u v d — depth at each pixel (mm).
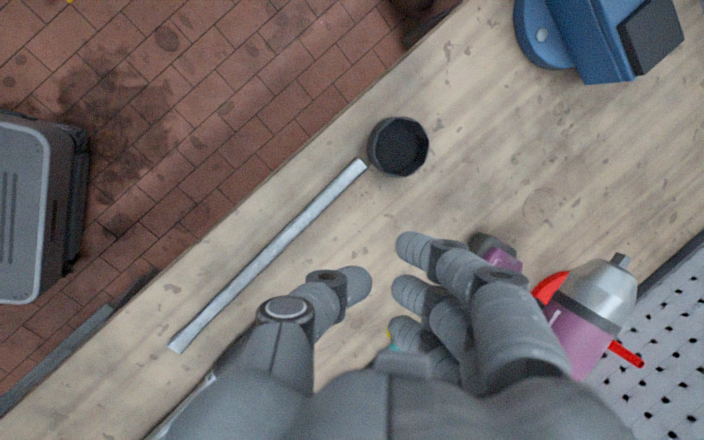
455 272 210
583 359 388
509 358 125
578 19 469
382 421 75
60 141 1006
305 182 515
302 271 553
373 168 532
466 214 591
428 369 90
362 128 511
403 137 506
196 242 517
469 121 545
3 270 1012
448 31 499
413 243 254
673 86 611
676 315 652
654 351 634
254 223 515
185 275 514
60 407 528
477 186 580
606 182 637
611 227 670
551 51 516
